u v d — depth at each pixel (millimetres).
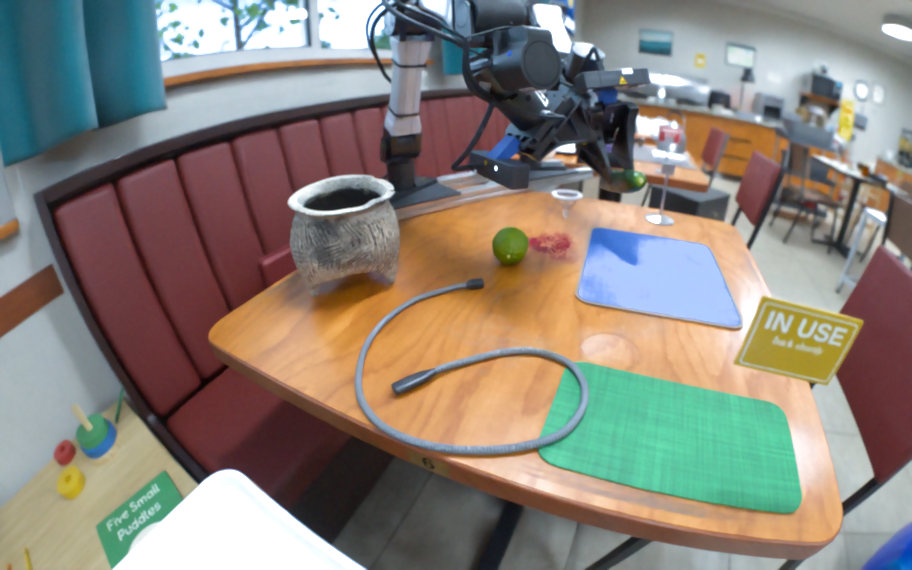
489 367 381
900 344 361
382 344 413
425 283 531
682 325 432
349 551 807
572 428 301
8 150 264
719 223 754
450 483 1009
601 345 406
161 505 402
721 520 217
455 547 836
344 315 463
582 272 547
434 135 1561
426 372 358
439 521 902
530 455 287
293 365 379
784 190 4068
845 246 2421
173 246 642
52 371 442
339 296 503
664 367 370
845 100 3378
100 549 300
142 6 377
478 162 495
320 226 434
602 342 411
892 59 2639
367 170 1212
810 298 1807
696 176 1159
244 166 786
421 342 417
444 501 957
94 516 344
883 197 3382
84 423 430
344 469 763
